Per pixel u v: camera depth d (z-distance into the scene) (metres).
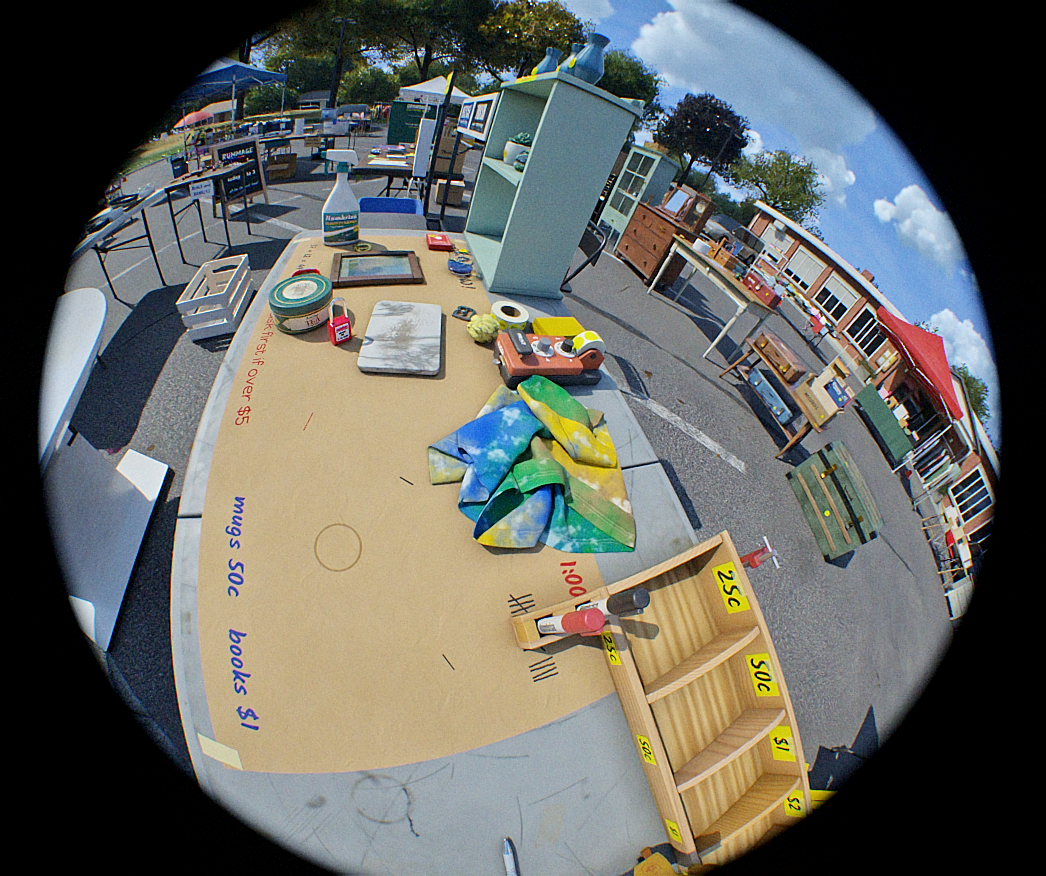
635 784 0.208
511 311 0.651
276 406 0.377
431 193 3.561
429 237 0.792
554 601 0.341
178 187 0.971
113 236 1.425
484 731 0.231
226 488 0.287
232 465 0.306
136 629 0.415
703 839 0.130
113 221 0.541
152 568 0.569
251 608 0.228
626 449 0.526
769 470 1.926
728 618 0.339
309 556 0.287
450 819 0.154
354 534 0.320
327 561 0.292
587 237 1.449
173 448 0.836
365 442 0.393
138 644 0.391
